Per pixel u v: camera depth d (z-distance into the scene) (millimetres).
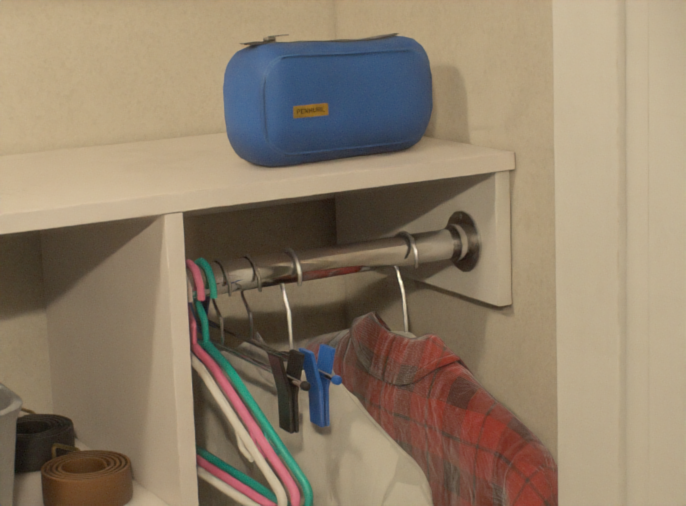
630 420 1282
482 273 1692
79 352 1711
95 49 1797
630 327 1267
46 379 1824
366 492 1472
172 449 1516
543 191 1615
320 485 1554
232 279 1567
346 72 1596
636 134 1233
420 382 1637
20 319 1799
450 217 1727
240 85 1570
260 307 1947
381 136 1634
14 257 1785
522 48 1616
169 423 1514
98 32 1795
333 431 1527
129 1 1808
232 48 1879
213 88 1874
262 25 1894
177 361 1490
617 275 1260
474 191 1687
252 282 1579
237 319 1934
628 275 1261
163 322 1497
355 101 1605
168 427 1518
